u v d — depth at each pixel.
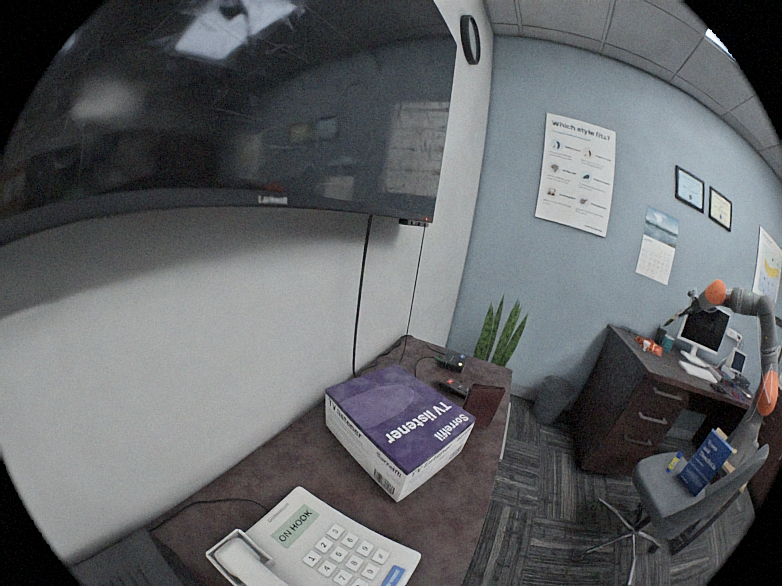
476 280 1.697
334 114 0.236
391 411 0.418
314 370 0.507
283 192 0.222
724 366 0.660
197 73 0.094
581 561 0.490
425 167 0.496
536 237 1.441
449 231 1.141
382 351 0.812
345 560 0.208
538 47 0.974
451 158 0.905
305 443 0.424
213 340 0.280
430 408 0.438
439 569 0.223
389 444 0.347
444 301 1.435
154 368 0.204
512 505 0.869
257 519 0.254
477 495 0.354
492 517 0.817
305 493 0.297
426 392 0.481
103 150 0.063
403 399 0.453
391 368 0.546
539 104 1.160
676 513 0.235
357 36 0.200
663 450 0.976
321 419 0.493
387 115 0.321
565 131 1.138
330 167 0.265
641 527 0.418
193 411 0.261
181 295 0.226
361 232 0.525
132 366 0.176
